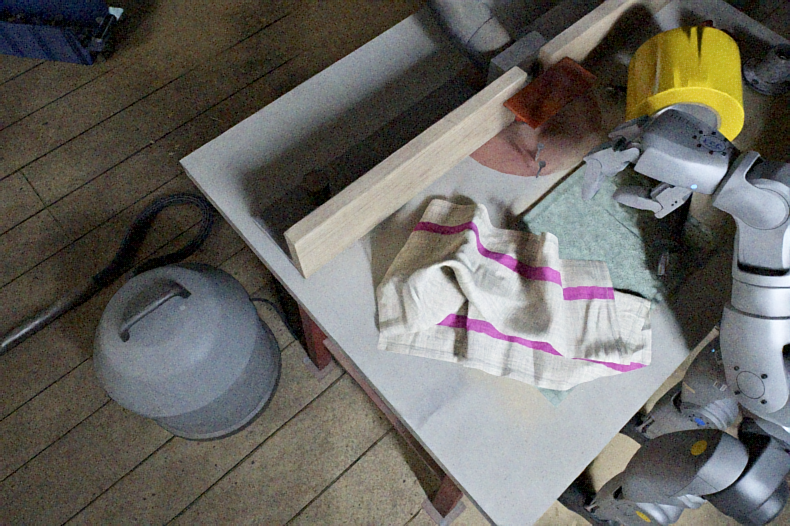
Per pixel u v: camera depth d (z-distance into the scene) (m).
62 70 2.016
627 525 1.157
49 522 1.368
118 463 1.429
